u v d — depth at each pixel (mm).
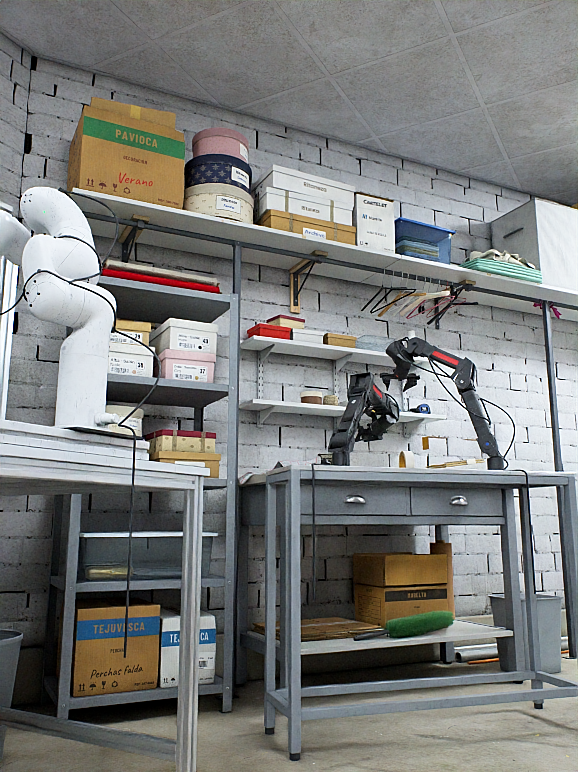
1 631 2192
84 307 1369
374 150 3964
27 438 1168
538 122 3690
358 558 3208
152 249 3252
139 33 3022
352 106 3549
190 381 2698
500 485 2705
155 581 2498
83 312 1371
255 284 3465
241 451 3265
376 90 3420
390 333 3785
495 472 2398
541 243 3902
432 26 2981
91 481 1283
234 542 2858
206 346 2797
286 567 2597
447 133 3795
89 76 3272
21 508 2794
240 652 2948
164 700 2698
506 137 3834
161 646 2497
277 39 3061
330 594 3334
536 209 3936
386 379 2852
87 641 2385
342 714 2075
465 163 4110
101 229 3076
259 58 3185
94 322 1386
